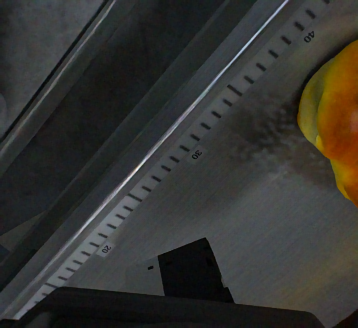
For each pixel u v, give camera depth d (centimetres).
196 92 32.2
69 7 117.2
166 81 87.7
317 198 38.6
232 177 36.0
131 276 29.1
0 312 40.2
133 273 29.3
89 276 39.3
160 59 128.4
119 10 105.8
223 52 31.8
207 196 36.6
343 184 34.4
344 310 47.7
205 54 86.0
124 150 93.9
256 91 32.1
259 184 36.8
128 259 38.9
